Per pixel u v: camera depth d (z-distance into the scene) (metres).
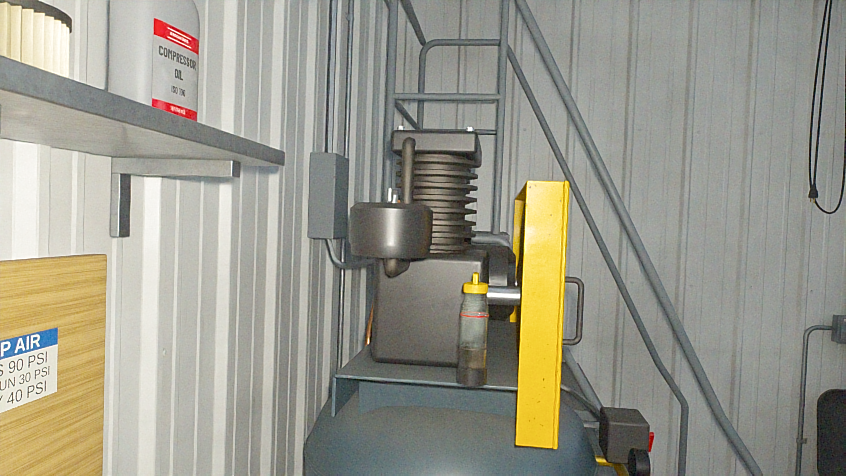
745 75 2.323
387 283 1.025
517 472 1.006
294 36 1.416
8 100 0.370
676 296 2.371
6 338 0.569
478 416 1.078
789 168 2.309
